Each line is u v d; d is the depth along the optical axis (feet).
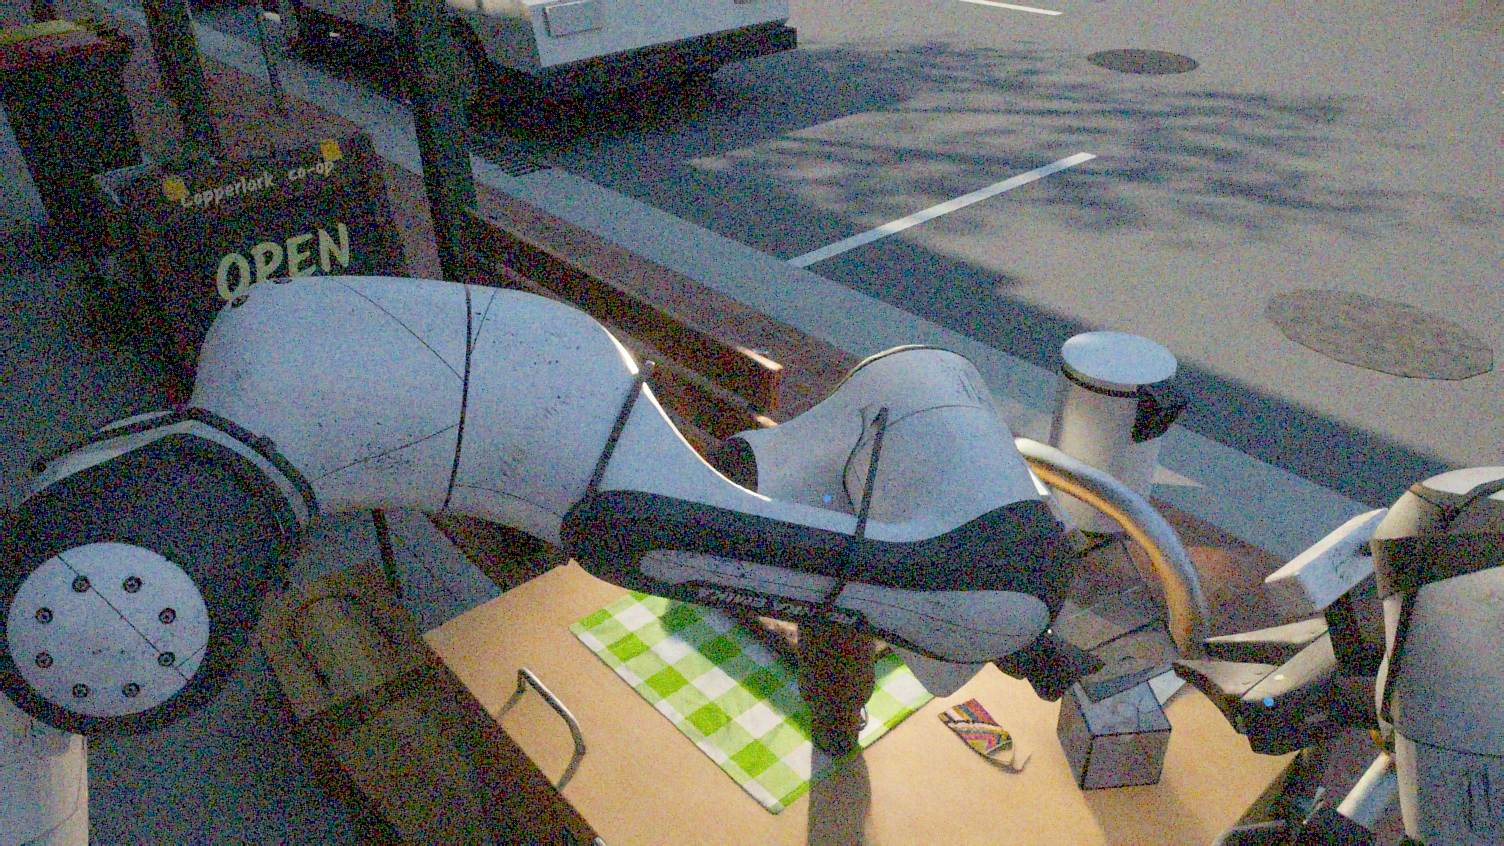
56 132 13.277
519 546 5.955
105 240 14.204
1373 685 1.909
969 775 3.426
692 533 1.558
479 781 4.401
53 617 1.220
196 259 7.393
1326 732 1.972
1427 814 1.459
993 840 3.210
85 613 1.226
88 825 1.684
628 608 4.166
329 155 7.821
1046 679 2.310
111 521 1.255
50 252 14.552
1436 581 1.432
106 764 6.699
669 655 3.936
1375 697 1.903
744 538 1.575
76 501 1.261
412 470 1.531
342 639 6.619
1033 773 3.423
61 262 14.199
